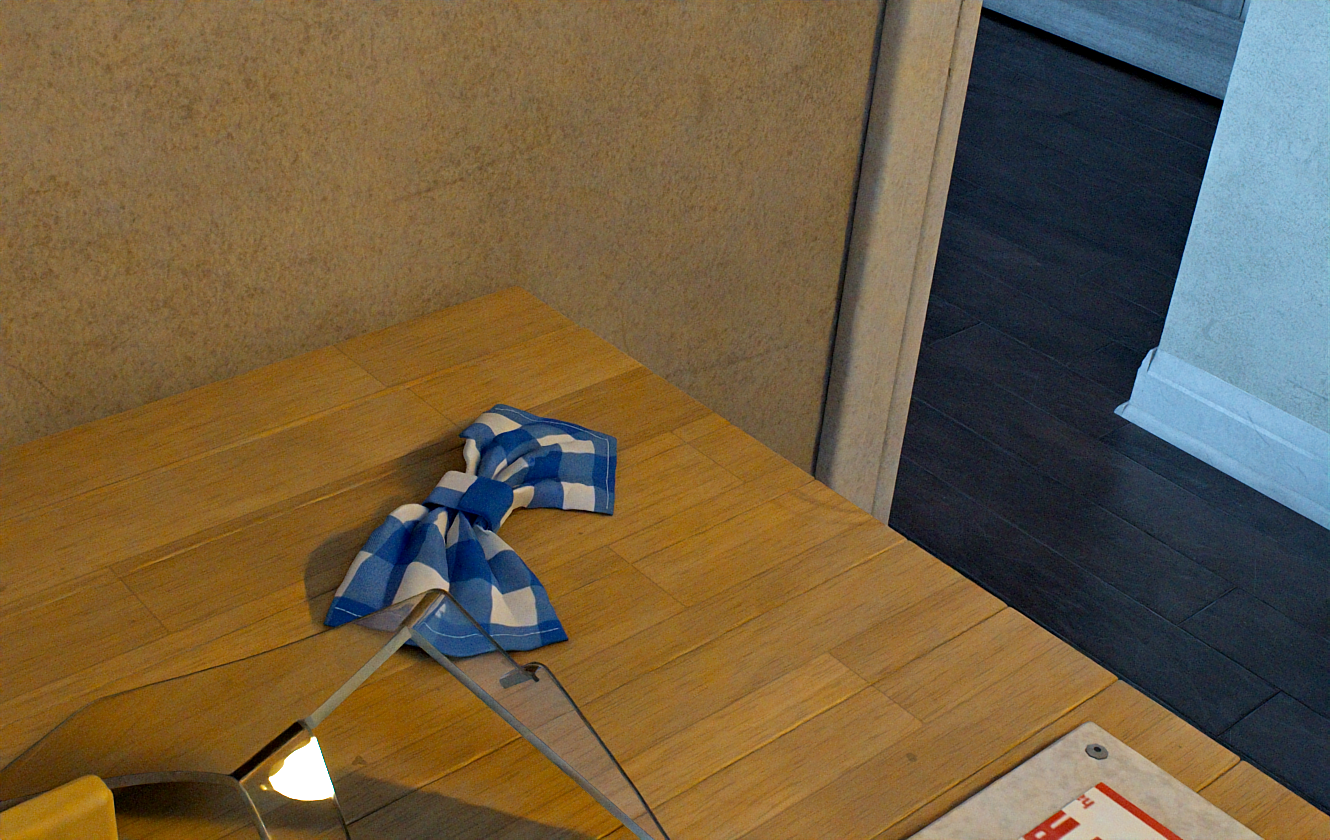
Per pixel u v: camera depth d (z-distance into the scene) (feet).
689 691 1.754
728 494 2.054
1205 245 7.487
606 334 2.713
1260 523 7.346
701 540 1.973
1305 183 7.040
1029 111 11.122
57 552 1.870
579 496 2.000
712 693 1.754
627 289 2.698
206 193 2.115
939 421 7.853
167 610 1.802
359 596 1.806
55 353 2.077
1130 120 11.116
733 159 2.723
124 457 2.029
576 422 2.163
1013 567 6.954
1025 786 1.645
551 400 2.202
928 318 8.672
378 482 2.023
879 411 3.263
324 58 2.139
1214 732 6.203
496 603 1.814
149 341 2.158
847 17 2.749
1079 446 7.759
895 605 1.897
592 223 2.581
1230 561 7.097
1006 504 7.329
